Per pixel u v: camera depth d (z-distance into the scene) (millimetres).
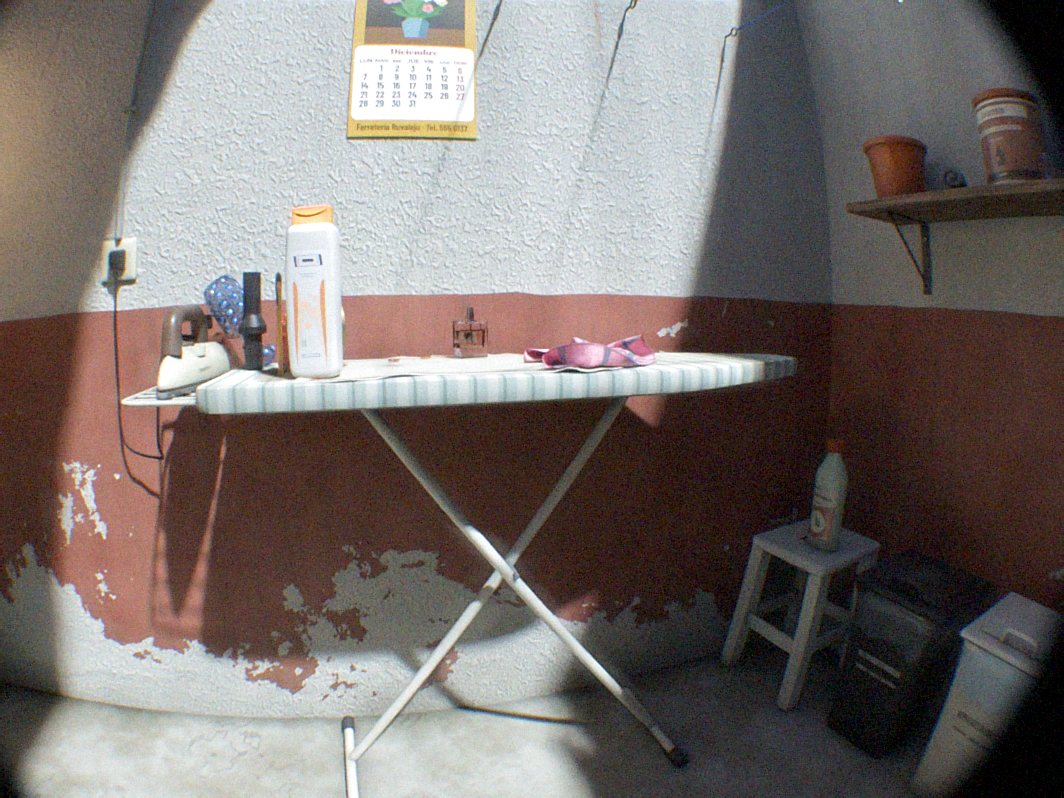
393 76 1029
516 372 793
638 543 1277
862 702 870
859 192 1183
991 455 822
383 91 1029
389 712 991
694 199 1212
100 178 914
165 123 935
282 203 1018
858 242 1216
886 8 900
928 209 840
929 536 988
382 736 1104
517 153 1110
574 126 1129
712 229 1230
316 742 1056
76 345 944
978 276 843
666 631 1337
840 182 1246
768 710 1084
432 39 1035
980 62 682
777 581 1413
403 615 1169
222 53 941
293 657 1122
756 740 985
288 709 1133
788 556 1149
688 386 829
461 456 1156
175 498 1029
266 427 1060
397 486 1133
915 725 805
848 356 1293
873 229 1155
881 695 820
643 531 1276
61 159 881
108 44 865
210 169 974
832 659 1230
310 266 721
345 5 986
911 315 1061
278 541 1089
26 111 833
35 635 960
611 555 1264
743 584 1297
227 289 908
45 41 812
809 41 1223
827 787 764
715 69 1191
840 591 1281
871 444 1211
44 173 874
